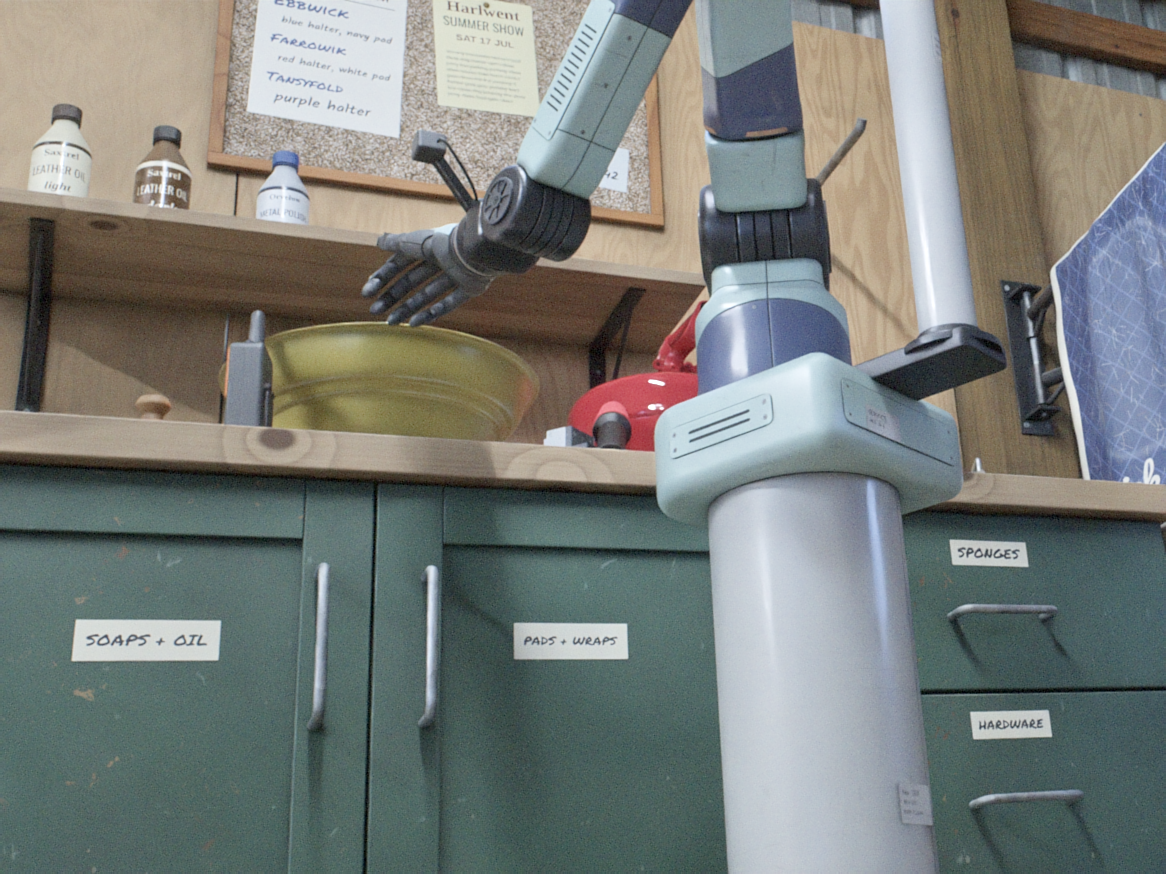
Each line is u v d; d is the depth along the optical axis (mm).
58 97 2133
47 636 1352
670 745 1582
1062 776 1788
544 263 2132
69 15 2185
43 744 1319
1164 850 1815
